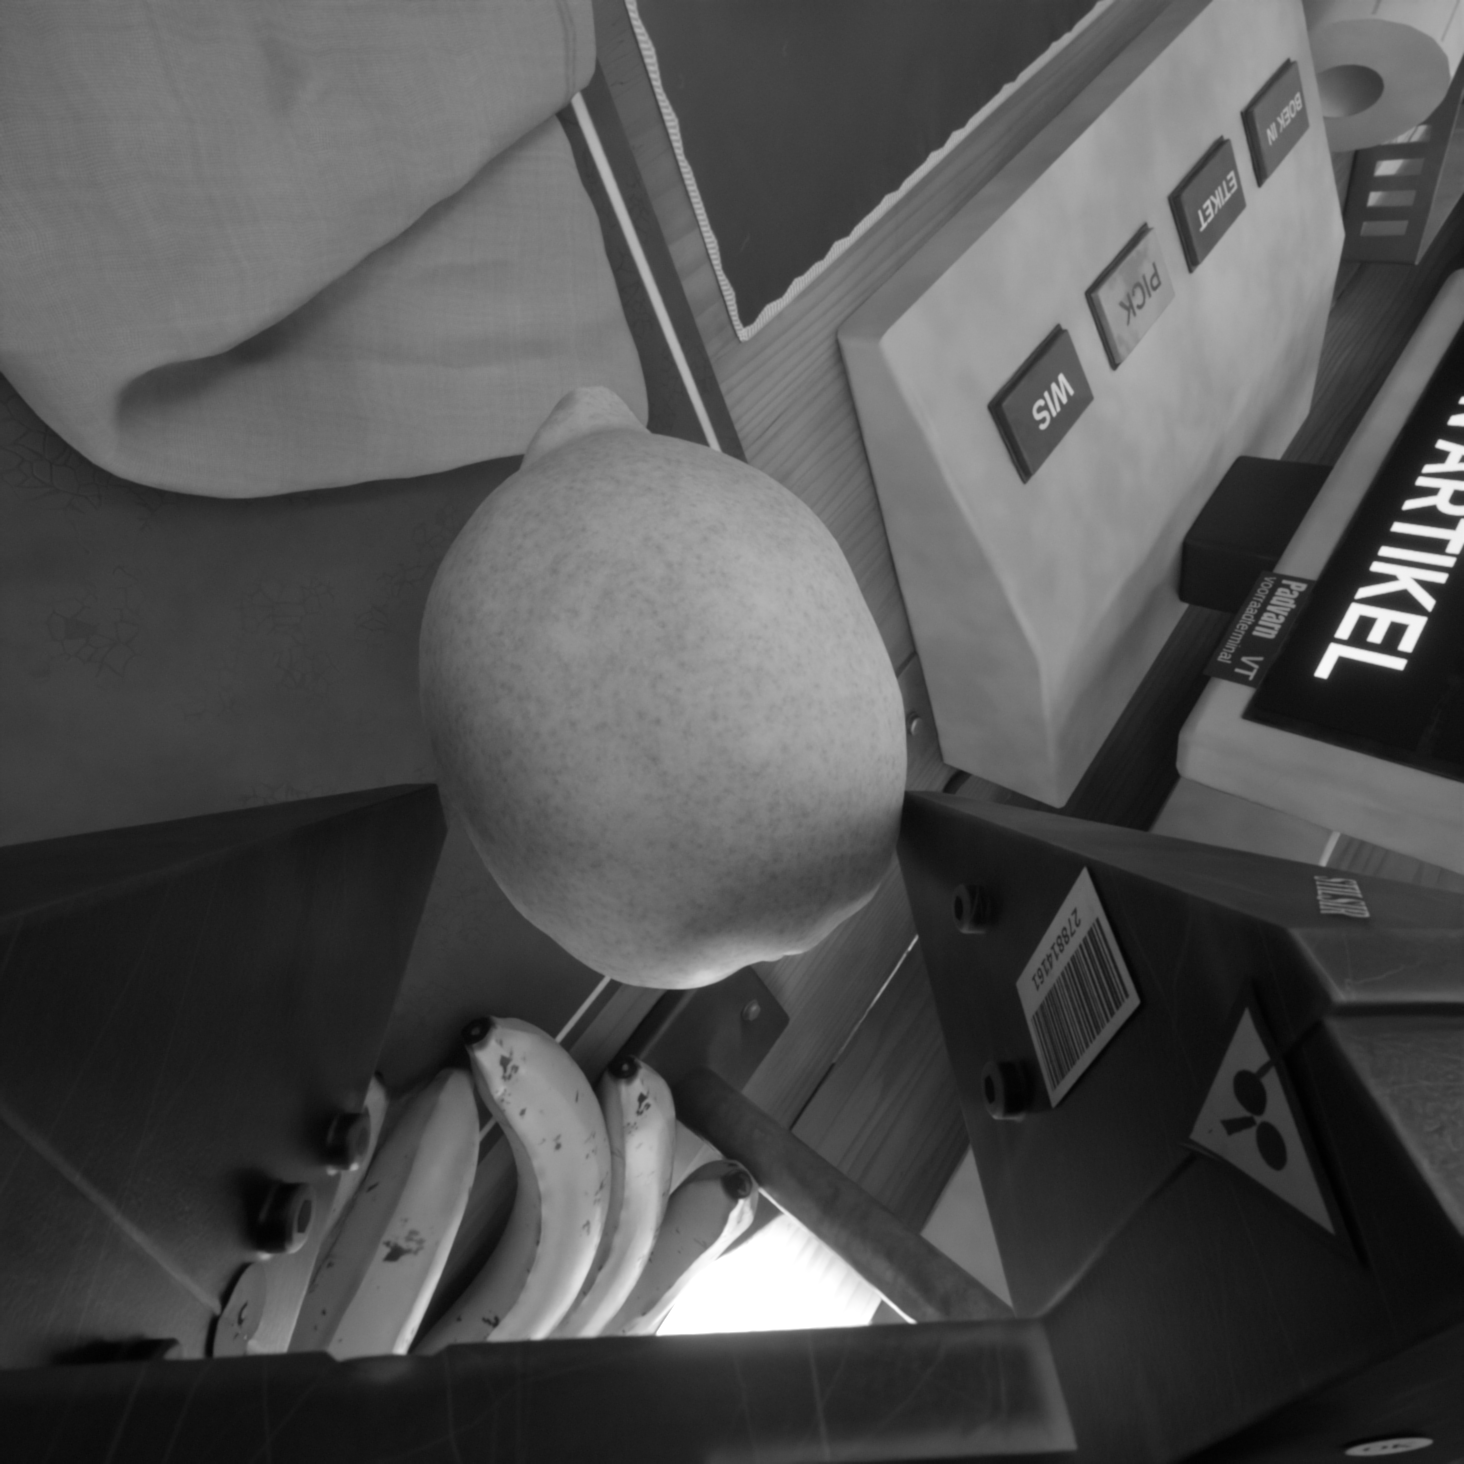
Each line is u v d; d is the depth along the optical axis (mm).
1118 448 389
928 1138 486
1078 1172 78
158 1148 63
